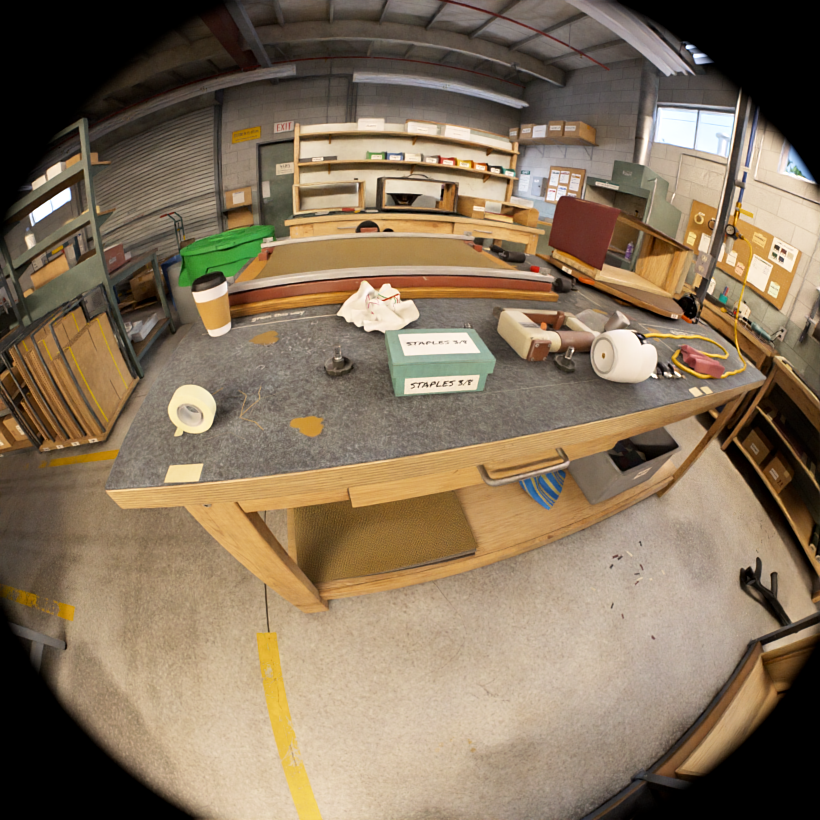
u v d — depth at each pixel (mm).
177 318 2490
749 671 369
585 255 791
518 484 1116
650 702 512
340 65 2264
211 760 321
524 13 909
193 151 2499
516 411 350
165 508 1019
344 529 896
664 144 1499
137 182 2335
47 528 668
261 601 836
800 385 782
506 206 2197
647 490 1101
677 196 1724
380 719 589
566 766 402
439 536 904
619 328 537
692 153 1254
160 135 1968
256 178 3342
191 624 697
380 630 825
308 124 2962
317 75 2288
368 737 535
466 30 1467
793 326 968
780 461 1010
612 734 458
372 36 1485
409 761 475
